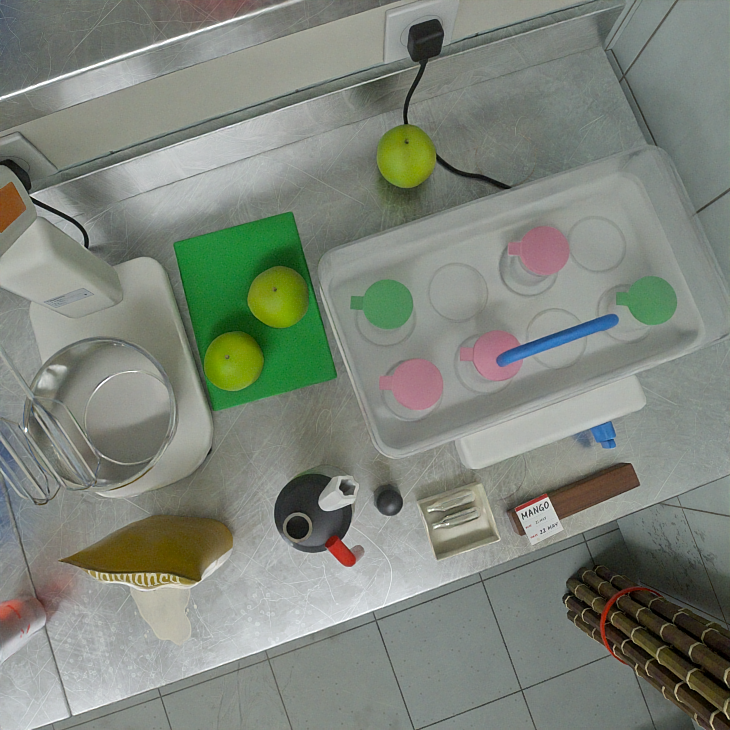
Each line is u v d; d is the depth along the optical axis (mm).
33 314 790
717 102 767
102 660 759
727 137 772
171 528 683
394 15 622
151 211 842
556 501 760
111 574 596
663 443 800
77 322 789
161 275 799
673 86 837
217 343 738
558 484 792
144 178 809
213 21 291
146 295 794
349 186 848
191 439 769
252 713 1553
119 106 624
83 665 758
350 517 582
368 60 698
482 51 792
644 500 789
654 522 1391
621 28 893
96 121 633
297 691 1561
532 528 754
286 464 794
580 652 1577
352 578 775
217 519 784
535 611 1591
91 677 756
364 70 783
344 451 797
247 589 772
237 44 309
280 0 293
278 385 797
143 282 797
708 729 956
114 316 790
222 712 1553
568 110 865
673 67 823
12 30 291
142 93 617
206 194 845
